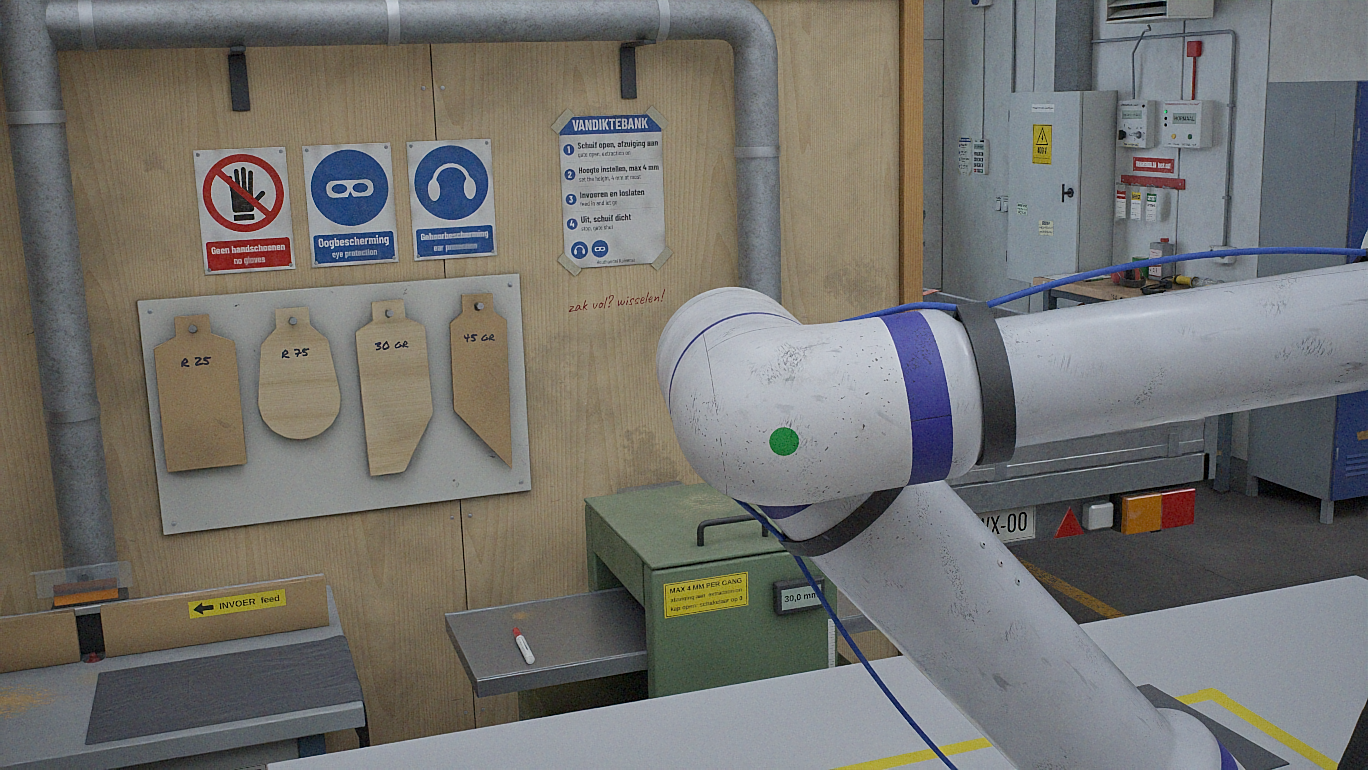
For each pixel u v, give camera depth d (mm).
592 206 2690
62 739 1987
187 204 2437
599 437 2787
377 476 2633
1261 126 5725
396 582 2697
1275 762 1783
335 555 2646
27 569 2457
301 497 2591
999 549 1040
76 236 2277
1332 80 5782
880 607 1022
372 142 2527
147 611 2291
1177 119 6115
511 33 2457
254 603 2350
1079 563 5227
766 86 2629
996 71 7595
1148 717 1073
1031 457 4031
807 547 1014
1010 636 1020
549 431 2748
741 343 864
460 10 2410
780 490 847
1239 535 5492
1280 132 5626
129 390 2461
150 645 2303
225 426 2493
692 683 2302
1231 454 6093
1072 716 1037
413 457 2651
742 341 866
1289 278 889
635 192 2714
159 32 2252
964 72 7914
